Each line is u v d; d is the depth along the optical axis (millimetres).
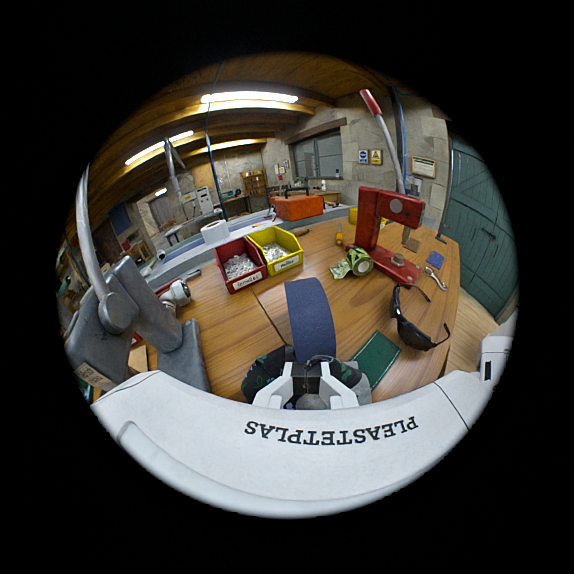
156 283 470
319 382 74
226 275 383
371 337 199
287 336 229
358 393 137
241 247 433
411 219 207
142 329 135
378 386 141
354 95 683
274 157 3327
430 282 264
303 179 2410
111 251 2420
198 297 331
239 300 306
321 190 2174
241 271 360
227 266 390
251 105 1006
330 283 314
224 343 227
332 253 411
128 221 2376
